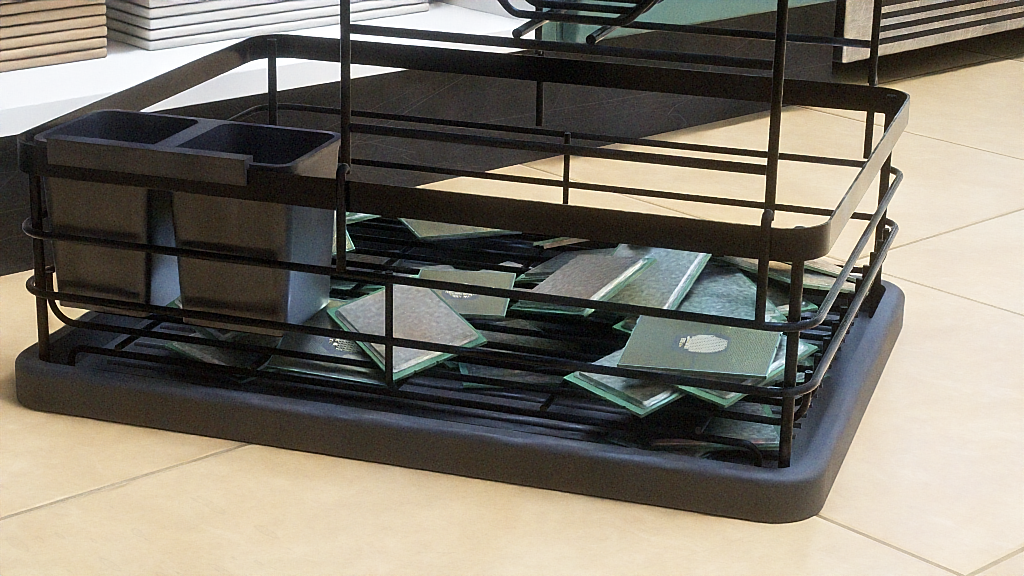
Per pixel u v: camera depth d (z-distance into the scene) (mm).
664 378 963
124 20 1415
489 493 988
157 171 1014
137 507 964
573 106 1613
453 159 1538
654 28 1240
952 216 1473
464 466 1004
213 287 1038
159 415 1053
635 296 1097
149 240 1047
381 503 974
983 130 1728
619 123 1655
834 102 1223
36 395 1074
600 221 949
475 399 1099
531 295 973
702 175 1567
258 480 997
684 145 1259
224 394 1041
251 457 1024
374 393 1034
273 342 1145
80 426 1058
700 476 965
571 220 954
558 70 1273
